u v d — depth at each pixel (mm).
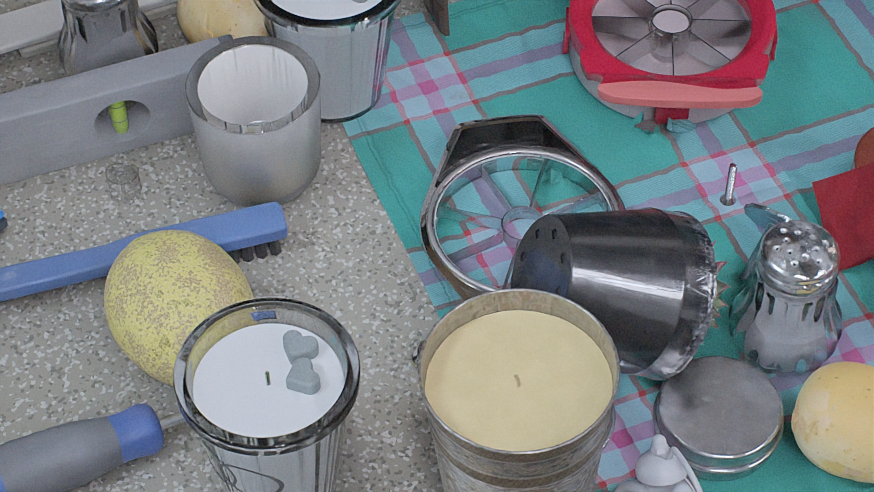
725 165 1145
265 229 1086
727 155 1150
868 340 1063
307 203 1129
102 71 1125
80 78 1122
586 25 1168
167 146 1158
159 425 1007
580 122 1167
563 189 1133
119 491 1006
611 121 1168
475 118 1170
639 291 976
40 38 1201
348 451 1021
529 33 1216
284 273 1097
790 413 1033
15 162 1129
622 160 1148
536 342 898
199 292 1003
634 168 1144
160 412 1037
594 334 893
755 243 1107
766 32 1160
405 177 1140
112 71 1125
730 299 1082
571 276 967
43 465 981
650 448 1020
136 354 1012
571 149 1137
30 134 1117
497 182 1138
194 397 942
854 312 1075
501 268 1097
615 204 1106
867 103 1176
